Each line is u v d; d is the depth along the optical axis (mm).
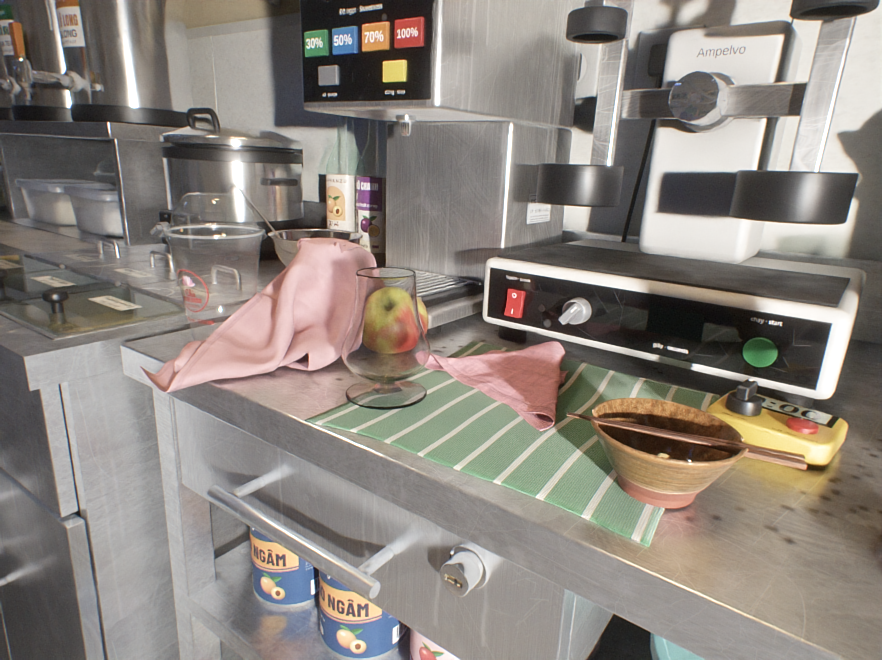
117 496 654
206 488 606
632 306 557
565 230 920
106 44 1154
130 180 1168
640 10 806
